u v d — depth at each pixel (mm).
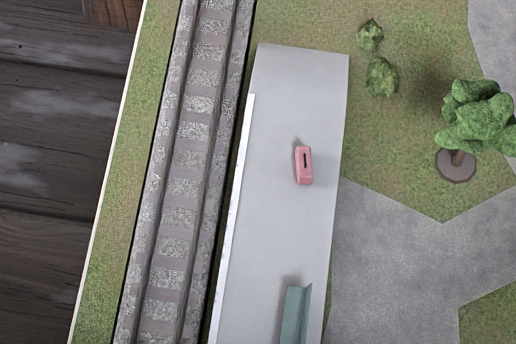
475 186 883
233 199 834
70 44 1808
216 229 860
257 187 840
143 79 928
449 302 836
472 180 886
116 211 870
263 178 843
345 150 898
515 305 836
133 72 931
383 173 888
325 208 832
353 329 825
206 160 883
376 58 930
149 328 817
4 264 1623
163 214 862
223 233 861
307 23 957
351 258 852
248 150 855
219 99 904
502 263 851
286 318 772
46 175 1693
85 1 1776
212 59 931
